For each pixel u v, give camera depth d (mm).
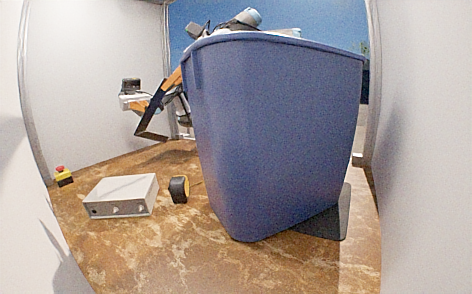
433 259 101
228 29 418
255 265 278
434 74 156
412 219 183
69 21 510
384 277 194
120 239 326
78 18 540
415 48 205
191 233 363
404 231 195
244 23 411
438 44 130
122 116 881
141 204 412
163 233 358
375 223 338
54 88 553
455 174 109
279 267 269
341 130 326
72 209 408
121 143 897
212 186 351
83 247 281
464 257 61
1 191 74
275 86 230
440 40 123
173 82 466
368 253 264
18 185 133
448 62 117
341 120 317
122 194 409
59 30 488
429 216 141
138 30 836
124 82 560
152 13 871
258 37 190
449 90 125
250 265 278
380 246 272
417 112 224
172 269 266
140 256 288
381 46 477
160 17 926
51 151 581
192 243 333
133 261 273
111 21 687
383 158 441
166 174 659
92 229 343
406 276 135
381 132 509
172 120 1139
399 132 319
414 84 232
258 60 208
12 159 144
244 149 249
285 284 234
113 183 465
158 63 1009
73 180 576
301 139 283
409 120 261
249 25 416
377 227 325
